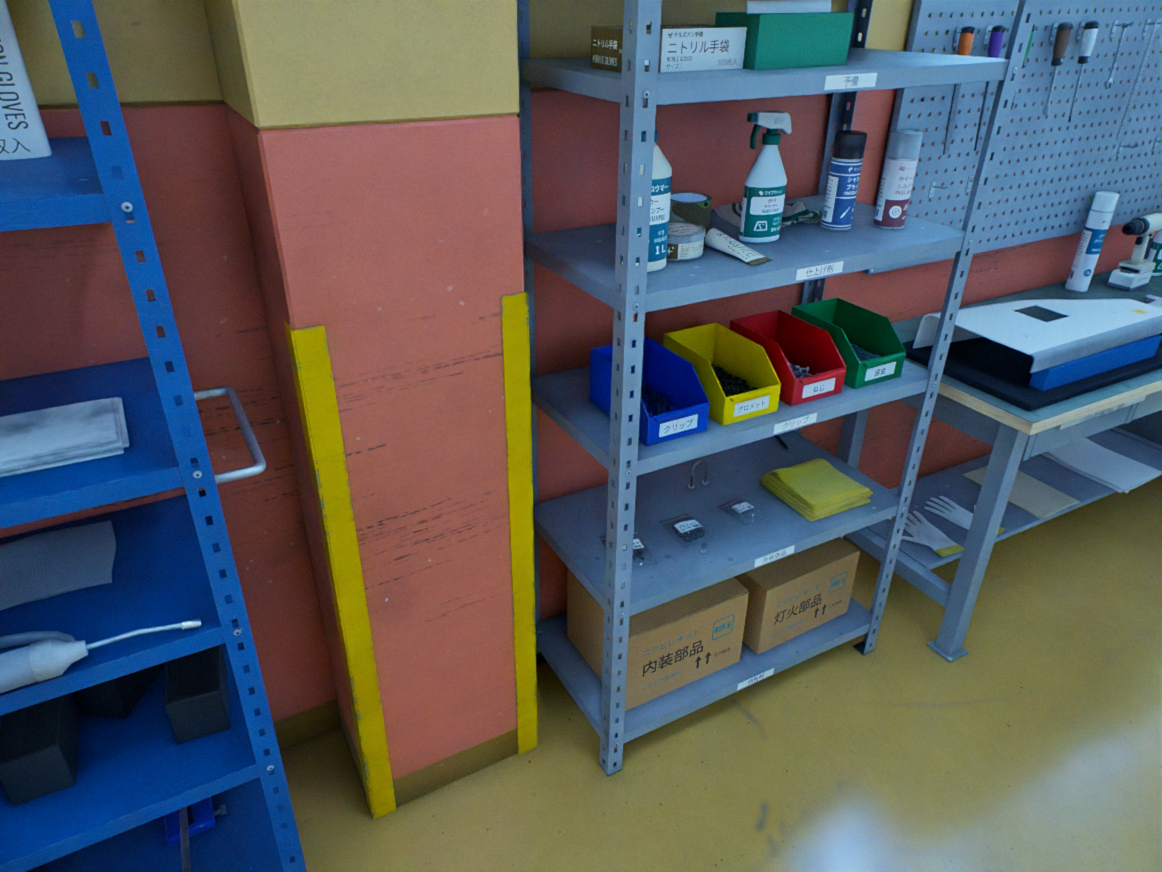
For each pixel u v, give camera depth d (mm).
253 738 1426
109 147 957
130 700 1553
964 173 2313
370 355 1383
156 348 1075
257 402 1629
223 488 1672
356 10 1152
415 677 1753
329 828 1856
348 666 1645
